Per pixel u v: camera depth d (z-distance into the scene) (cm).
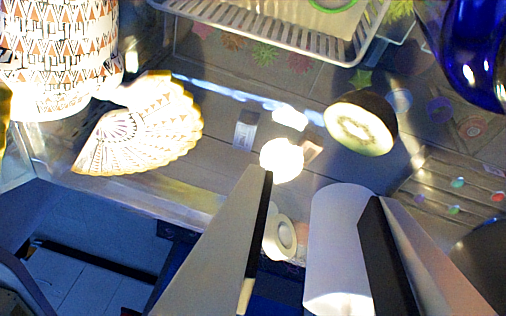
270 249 35.4
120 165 36.8
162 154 33.8
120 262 300.2
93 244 285.1
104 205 232.1
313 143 44.7
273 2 35.0
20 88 19.9
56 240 297.9
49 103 22.3
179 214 45.2
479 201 45.5
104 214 241.5
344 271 25.4
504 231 30.2
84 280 280.5
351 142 25.6
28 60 18.5
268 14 36.0
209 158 52.7
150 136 30.6
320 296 24.9
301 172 56.1
